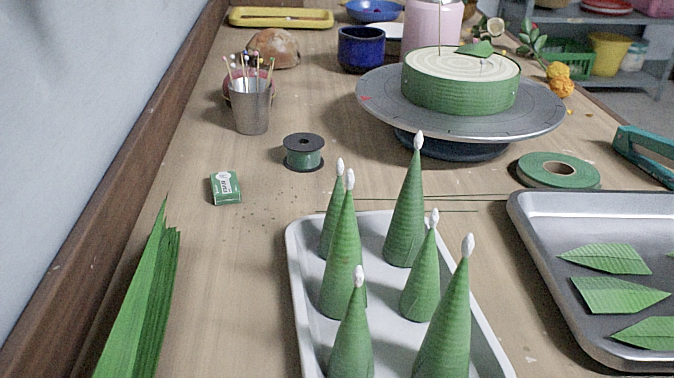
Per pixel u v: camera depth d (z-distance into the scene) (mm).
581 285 473
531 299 464
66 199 408
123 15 551
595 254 509
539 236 544
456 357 352
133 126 572
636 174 670
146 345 366
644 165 675
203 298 449
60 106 399
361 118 786
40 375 330
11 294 327
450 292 336
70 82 417
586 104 871
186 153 670
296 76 931
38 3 365
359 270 332
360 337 354
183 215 553
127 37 564
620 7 3132
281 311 440
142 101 618
